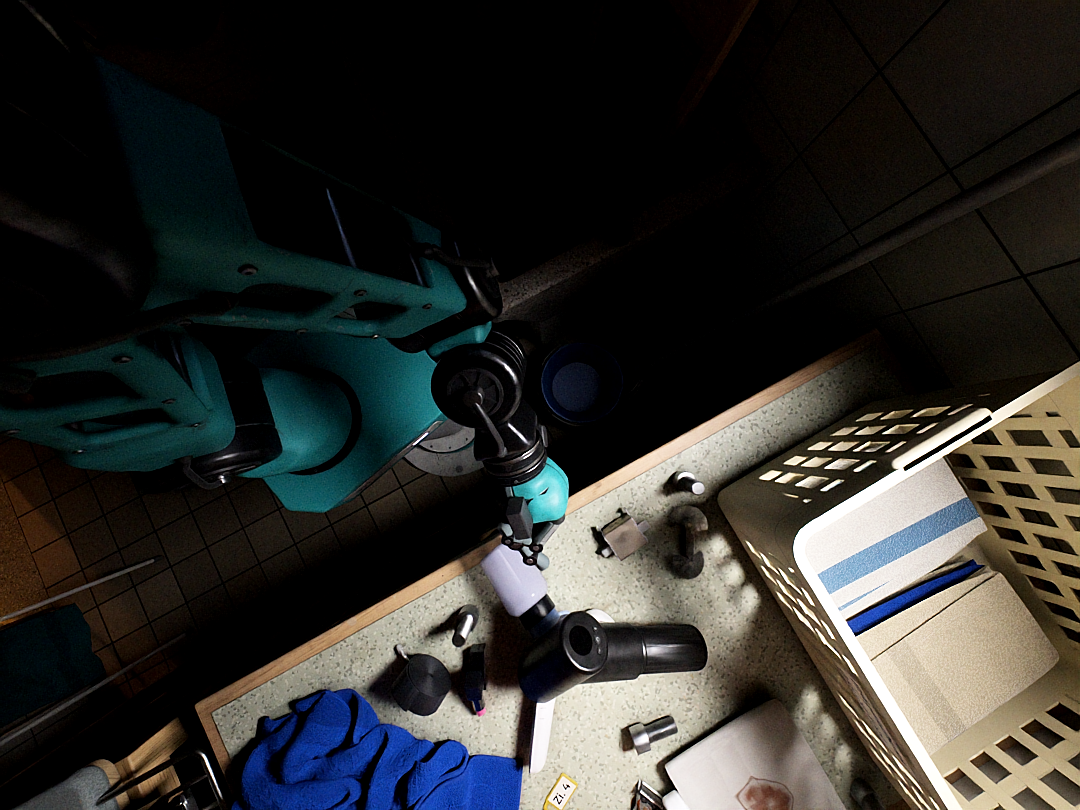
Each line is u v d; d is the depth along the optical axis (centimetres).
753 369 105.3
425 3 96.3
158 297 13.4
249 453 37.4
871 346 59.8
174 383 19.7
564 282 67.8
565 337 149.7
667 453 58.5
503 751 54.3
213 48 121.1
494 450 31.5
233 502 144.2
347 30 70.3
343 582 120.0
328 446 51.7
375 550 142.2
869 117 49.5
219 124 13.8
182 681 129.9
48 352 9.8
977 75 38.9
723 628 55.8
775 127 62.4
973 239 46.0
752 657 55.4
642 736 52.0
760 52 58.4
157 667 138.6
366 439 56.5
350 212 155.3
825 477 42.7
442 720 54.8
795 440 58.4
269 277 14.6
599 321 150.3
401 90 78.1
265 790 48.3
